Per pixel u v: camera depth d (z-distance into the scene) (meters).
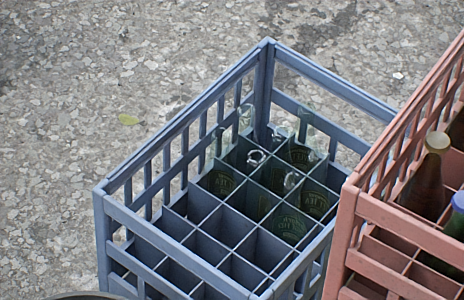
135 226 1.621
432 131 1.443
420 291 1.353
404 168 1.544
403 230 1.300
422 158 1.596
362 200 1.307
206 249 1.824
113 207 1.629
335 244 1.390
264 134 2.008
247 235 1.802
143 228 1.609
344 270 1.423
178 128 1.756
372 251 1.485
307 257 1.585
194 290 1.732
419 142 1.562
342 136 1.880
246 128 1.981
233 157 1.985
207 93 1.775
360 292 1.536
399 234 1.310
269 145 2.025
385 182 1.476
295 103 1.908
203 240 1.813
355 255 1.381
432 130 1.599
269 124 1.989
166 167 1.793
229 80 1.817
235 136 1.949
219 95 1.809
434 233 1.275
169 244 1.588
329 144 1.916
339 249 1.392
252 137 2.001
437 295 1.346
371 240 1.472
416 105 1.432
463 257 1.270
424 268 1.447
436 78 1.437
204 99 1.767
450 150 1.577
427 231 1.278
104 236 1.703
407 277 1.471
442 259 1.293
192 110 1.752
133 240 1.819
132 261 1.691
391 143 1.398
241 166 1.987
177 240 1.867
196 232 1.813
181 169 1.839
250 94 1.913
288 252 1.802
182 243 1.790
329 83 1.823
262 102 1.953
